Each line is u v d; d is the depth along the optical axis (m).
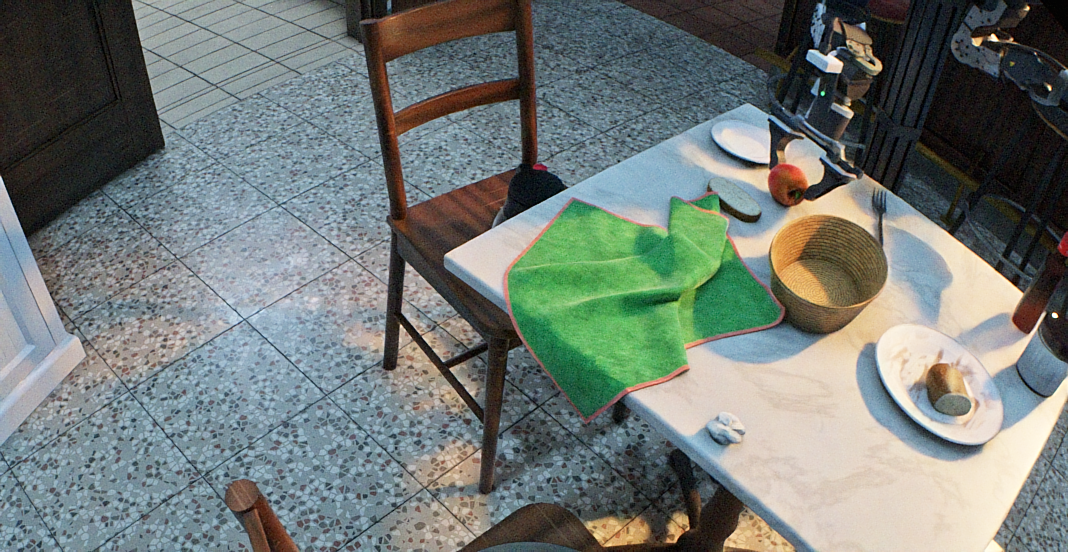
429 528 1.664
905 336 0.887
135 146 2.332
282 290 2.035
